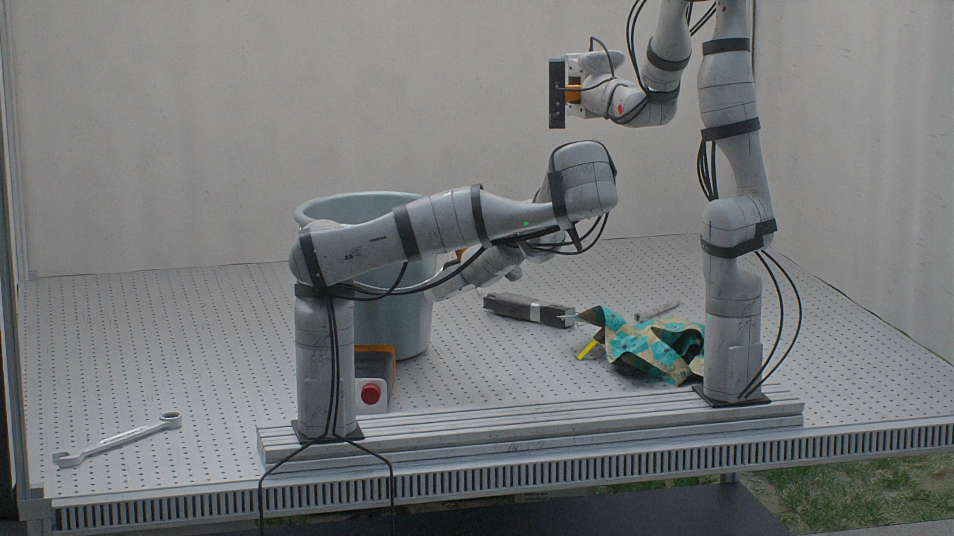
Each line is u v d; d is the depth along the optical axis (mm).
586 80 3421
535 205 2846
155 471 2957
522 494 4702
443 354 3524
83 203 4053
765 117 4252
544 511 4359
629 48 3205
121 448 3057
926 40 3452
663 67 3183
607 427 3056
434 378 3388
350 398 2972
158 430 3138
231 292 3944
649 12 4241
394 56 4132
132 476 2938
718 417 3097
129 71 4006
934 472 5202
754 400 3118
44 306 3854
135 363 3486
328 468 2964
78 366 3472
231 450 3044
